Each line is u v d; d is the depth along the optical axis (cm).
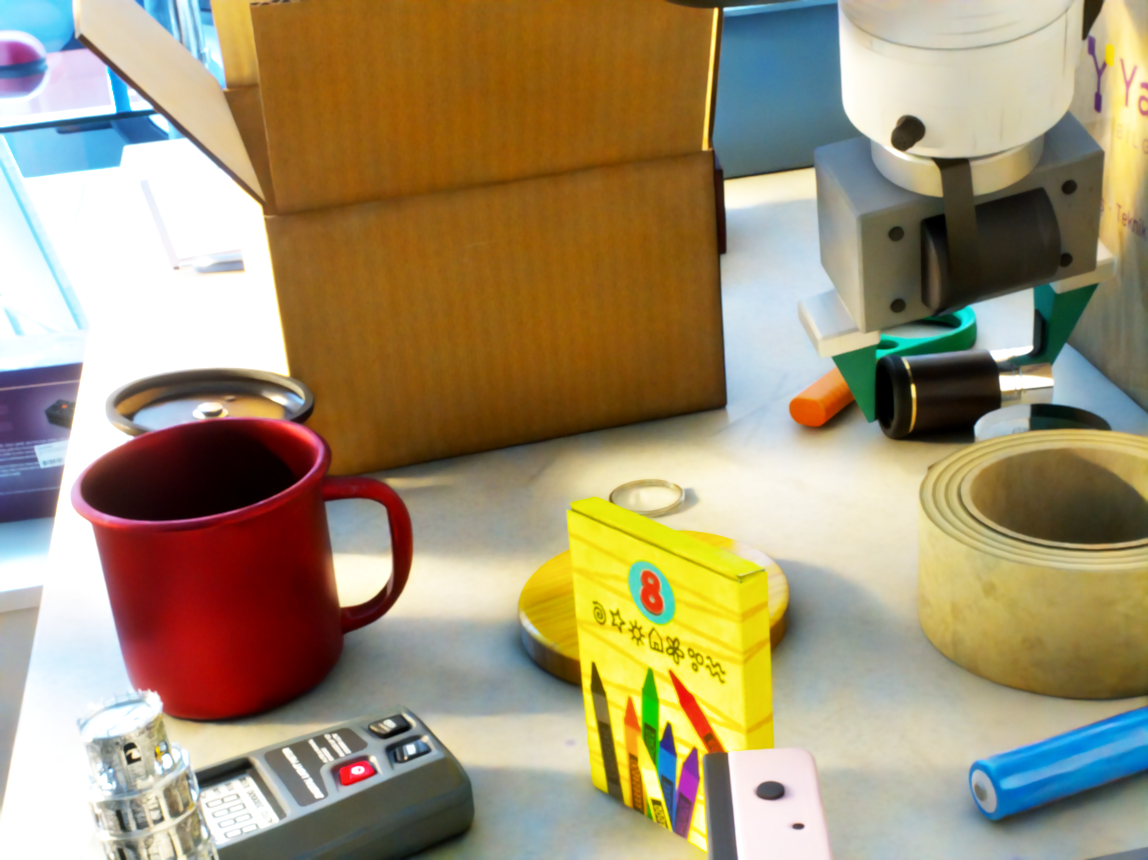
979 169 66.0
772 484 73.8
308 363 75.1
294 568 59.1
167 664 59.1
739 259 101.1
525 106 71.9
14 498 188.7
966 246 67.2
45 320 330.4
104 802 41.5
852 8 63.2
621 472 76.0
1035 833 51.3
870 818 52.5
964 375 75.4
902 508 70.9
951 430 77.4
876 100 64.6
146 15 91.5
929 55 61.8
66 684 63.3
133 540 57.1
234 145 78.1
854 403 80.9
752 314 92.6
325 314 74.4
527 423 79.0
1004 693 58.1
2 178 303.0
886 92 63.9
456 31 68.4
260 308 90.0
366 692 61.2
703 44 72.3
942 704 57.8
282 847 49.9
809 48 112.8
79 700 62.2
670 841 52.3
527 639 62.0
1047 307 75.5
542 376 78.3
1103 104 77.6
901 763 54.9
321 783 51.6
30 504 189.2
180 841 42.4
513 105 71.7
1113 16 75.4
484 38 69.0
